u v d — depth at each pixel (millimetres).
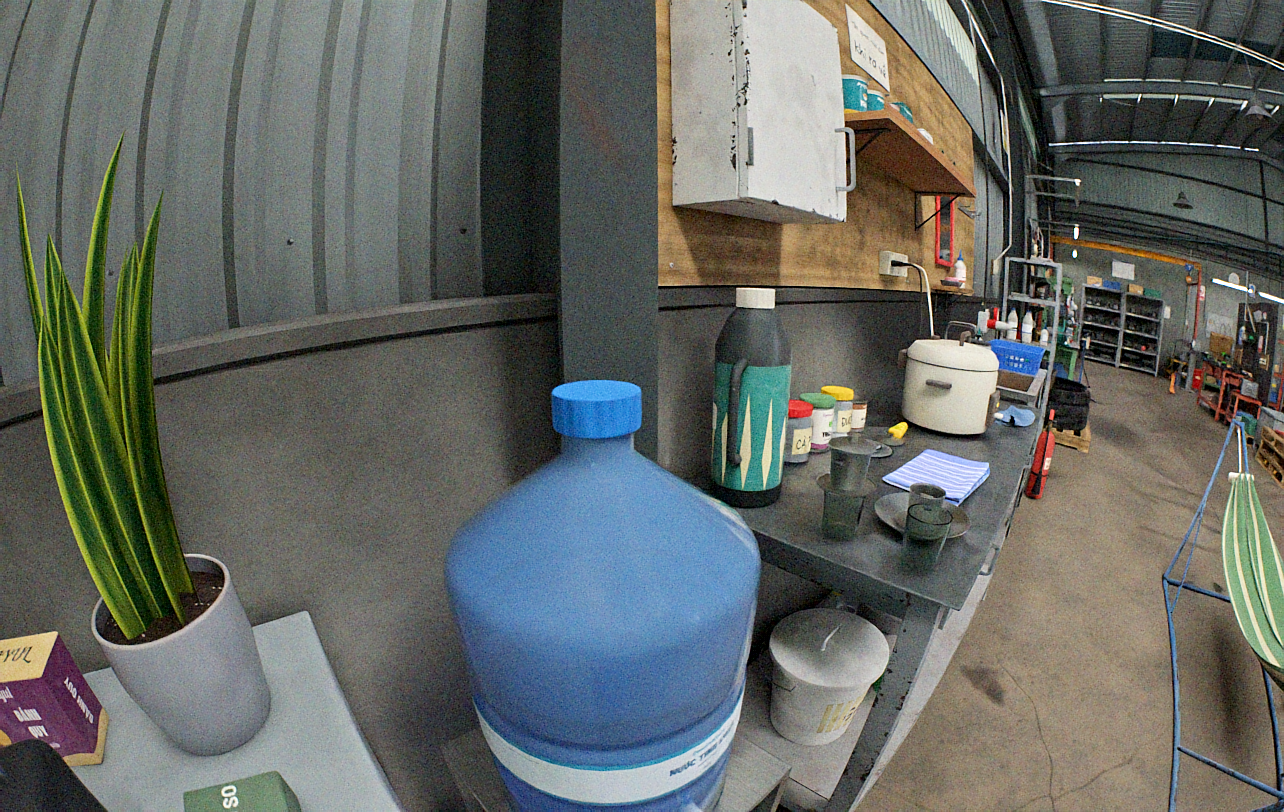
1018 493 2040
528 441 703
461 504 650
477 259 734
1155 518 2028
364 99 530
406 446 581
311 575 520
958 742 1062
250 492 455
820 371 1243
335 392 507
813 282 1134
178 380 380
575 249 550
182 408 386
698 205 771
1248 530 1003
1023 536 2099
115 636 231
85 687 226
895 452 1092
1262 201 4117
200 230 444
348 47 472
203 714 252
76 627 297
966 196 1444
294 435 482
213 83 379
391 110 562
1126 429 3764
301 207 531
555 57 579
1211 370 4490
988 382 1124
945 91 1759
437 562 641
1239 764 451
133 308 251
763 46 629
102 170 315
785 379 793
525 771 363
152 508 282
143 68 297
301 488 498
